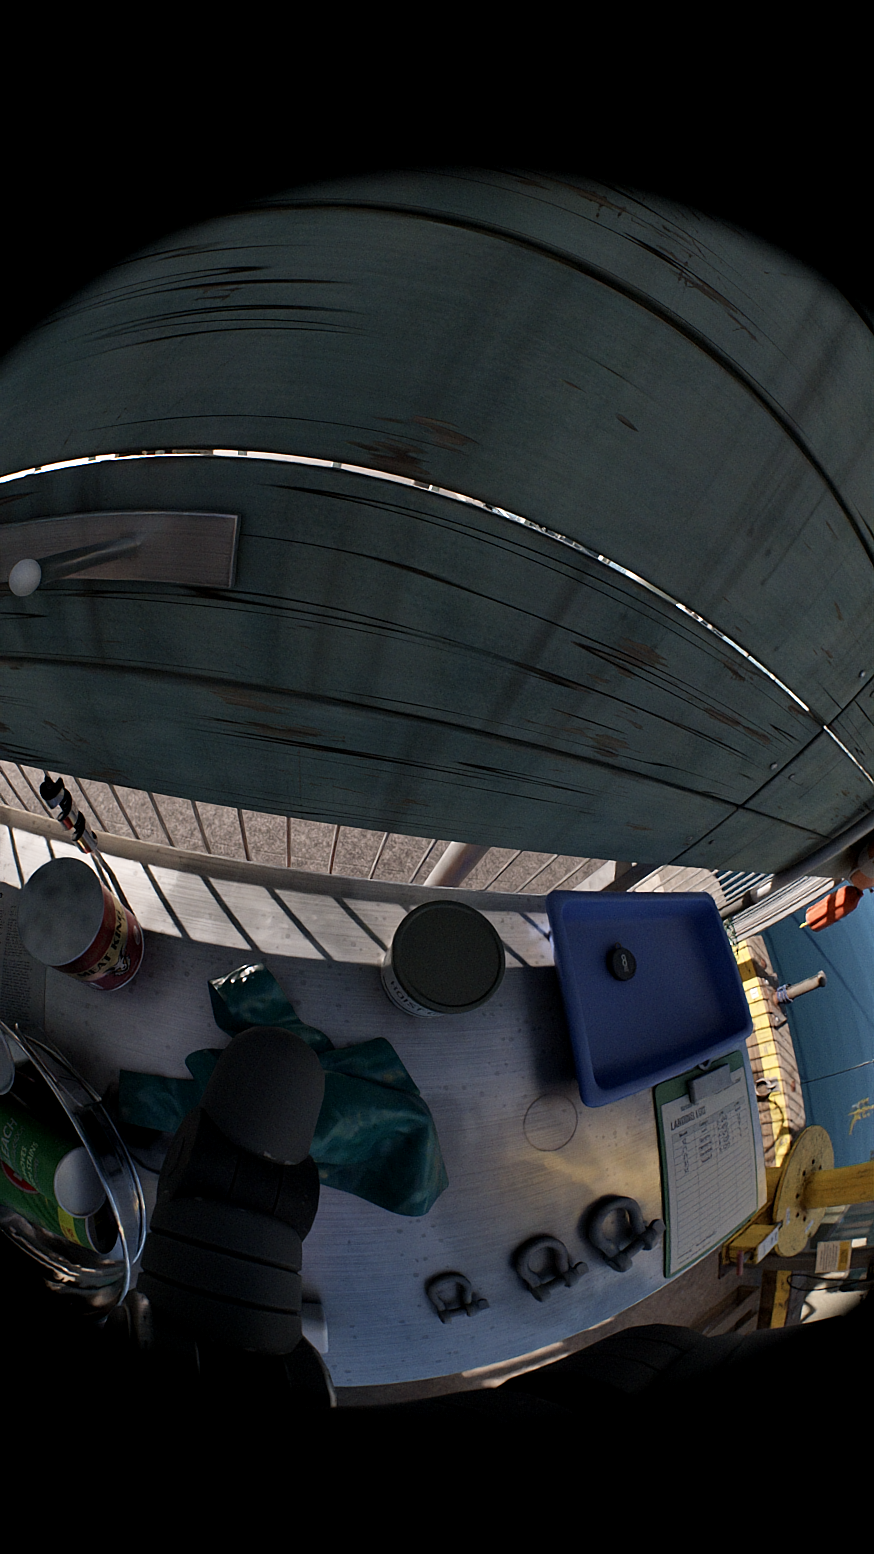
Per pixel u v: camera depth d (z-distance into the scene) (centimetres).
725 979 47.6
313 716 25.7
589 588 19.7
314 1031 29.2
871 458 8.0
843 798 42.6
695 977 49.2
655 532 16.5
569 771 32.7
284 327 6.6
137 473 10.3
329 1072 22.5
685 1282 50.8
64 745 23.2
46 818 28.2
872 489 9.8
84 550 9.2
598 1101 29.4
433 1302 13.7
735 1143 31.6
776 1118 94.8
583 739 29.9
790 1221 33.5
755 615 20.3
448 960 31.2
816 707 27.2
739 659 23.6
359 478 14.1
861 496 10.7
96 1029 20.4
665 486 14.2
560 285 5.6
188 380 7.3
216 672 21.7
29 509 8.2
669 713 28.0
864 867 59.5
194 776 29.0
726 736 30.4
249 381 8.5
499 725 28.2
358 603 19.7
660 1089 35.9
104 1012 21.8
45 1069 11.6
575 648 23.1
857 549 14.0
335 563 17.6
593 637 22.5
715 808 40.0
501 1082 32.6
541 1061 35.3
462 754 30.1
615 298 5.8
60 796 19.2
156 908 30.2
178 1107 20.0
